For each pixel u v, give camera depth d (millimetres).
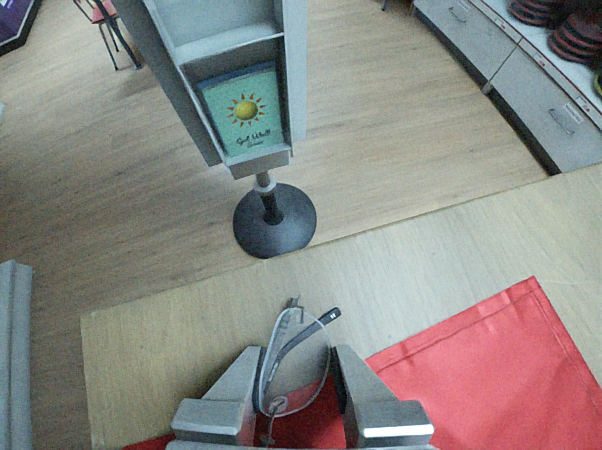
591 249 120
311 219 1075
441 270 128
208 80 330
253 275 138
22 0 2091
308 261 137
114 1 214
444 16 1258
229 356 127
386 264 132
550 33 908
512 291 119
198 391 123
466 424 104
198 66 313
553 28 916
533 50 900
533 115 1005
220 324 132
